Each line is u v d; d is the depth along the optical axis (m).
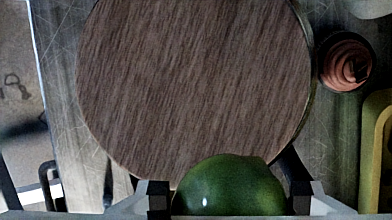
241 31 0.306
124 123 0.308
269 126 0.312
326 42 0.568
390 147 0.655
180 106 0.309
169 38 0.305
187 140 0.311
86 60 0.304
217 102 0.309
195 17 0.304
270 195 0.256
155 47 0.305
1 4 1.333
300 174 0.559
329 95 0.632
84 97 0.306
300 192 0.260
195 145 0.311
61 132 0.588
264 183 0.257
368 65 0.567
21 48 1.386
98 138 0.309
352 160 0.670
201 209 0.250
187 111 0.309
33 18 0.537
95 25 0.302
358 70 0.555
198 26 0.305
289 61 0.309
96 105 0.307
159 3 0.302
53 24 0.543
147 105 0.308
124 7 0.302
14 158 1.494
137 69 0.306
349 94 0.636
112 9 0.302
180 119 0.309
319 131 0.647
